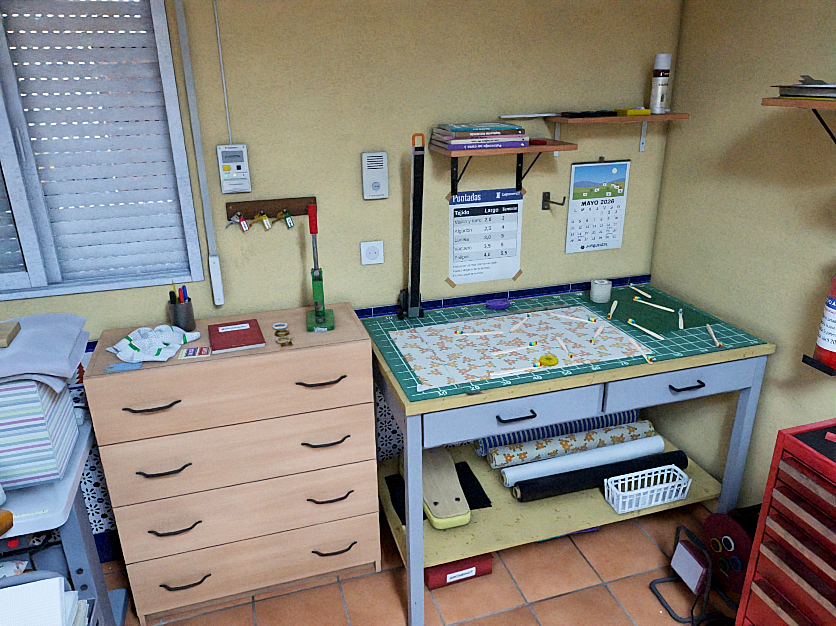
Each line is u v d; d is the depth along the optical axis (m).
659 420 2.749
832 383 1.908
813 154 1.878
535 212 2.432
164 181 2.076
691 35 2.296
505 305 2.393
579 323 2.250
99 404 1.780
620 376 1.913
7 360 1.457
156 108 1.997
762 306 2.130
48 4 1.821
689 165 2.385
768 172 2.042
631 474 2.296
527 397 1.850
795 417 2.054
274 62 1.976
